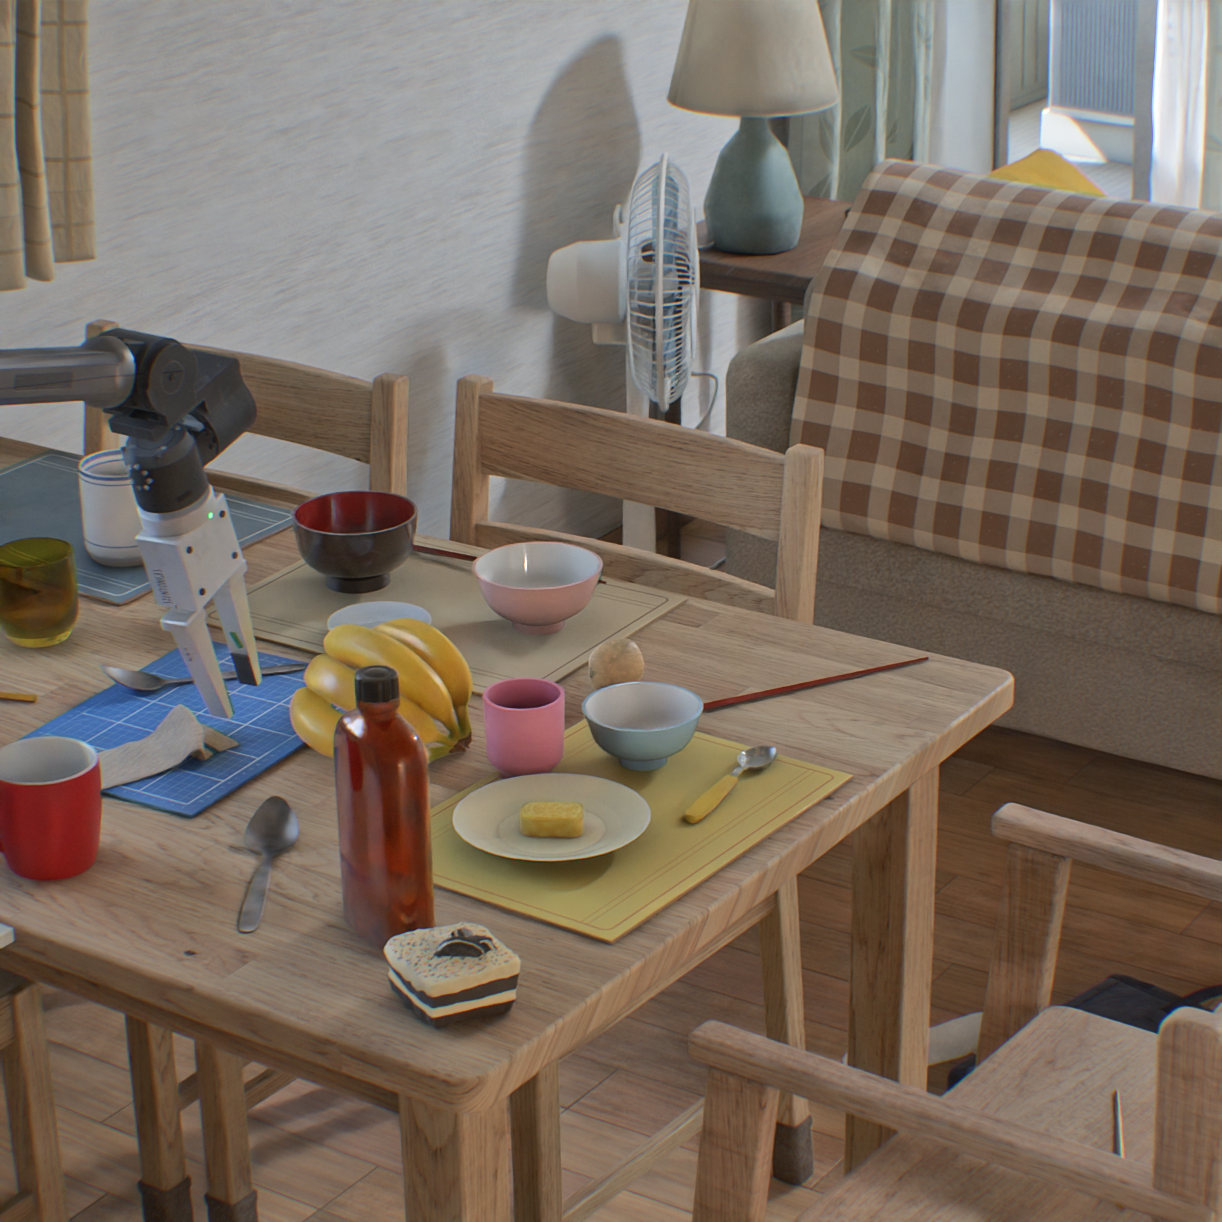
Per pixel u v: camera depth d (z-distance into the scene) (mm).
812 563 2999
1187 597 3740
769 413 4092
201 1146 3350
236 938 2289
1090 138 7357
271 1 3942
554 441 3152
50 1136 2923
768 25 4471
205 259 3944
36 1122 2901
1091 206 3871
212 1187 3122
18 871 2379
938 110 5421
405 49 4206
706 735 2604
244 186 3979
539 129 4521
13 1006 2850
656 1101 3434
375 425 3203
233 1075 3070
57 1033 3580
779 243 4638
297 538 2894
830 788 2505
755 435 4116
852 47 5009
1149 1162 2308
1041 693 4011
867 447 3939
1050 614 3952
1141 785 4164
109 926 2307
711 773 2535
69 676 2744
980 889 3894
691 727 2519
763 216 4606
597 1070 3499
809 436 3962
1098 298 3784
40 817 2344
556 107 4546
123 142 3762
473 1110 2107
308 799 2508
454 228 4393
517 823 2441
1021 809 2525
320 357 4193
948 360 3861
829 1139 3353
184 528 2411
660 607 2865
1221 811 4085
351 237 4195
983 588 3996
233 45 3898
